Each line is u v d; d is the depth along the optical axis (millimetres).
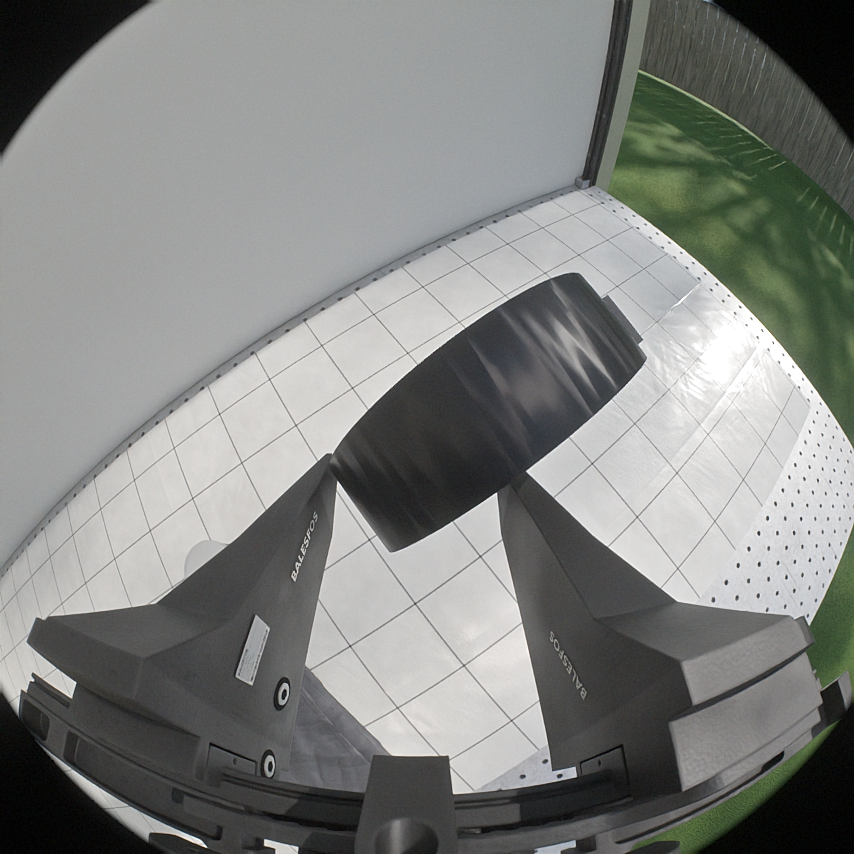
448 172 420
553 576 68
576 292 74
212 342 404
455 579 332
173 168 228
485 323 66
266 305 419
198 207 274
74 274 225
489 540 346
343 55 230
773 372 408
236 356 443
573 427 64
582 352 68
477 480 66
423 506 71
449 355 66
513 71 326
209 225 296
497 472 65
